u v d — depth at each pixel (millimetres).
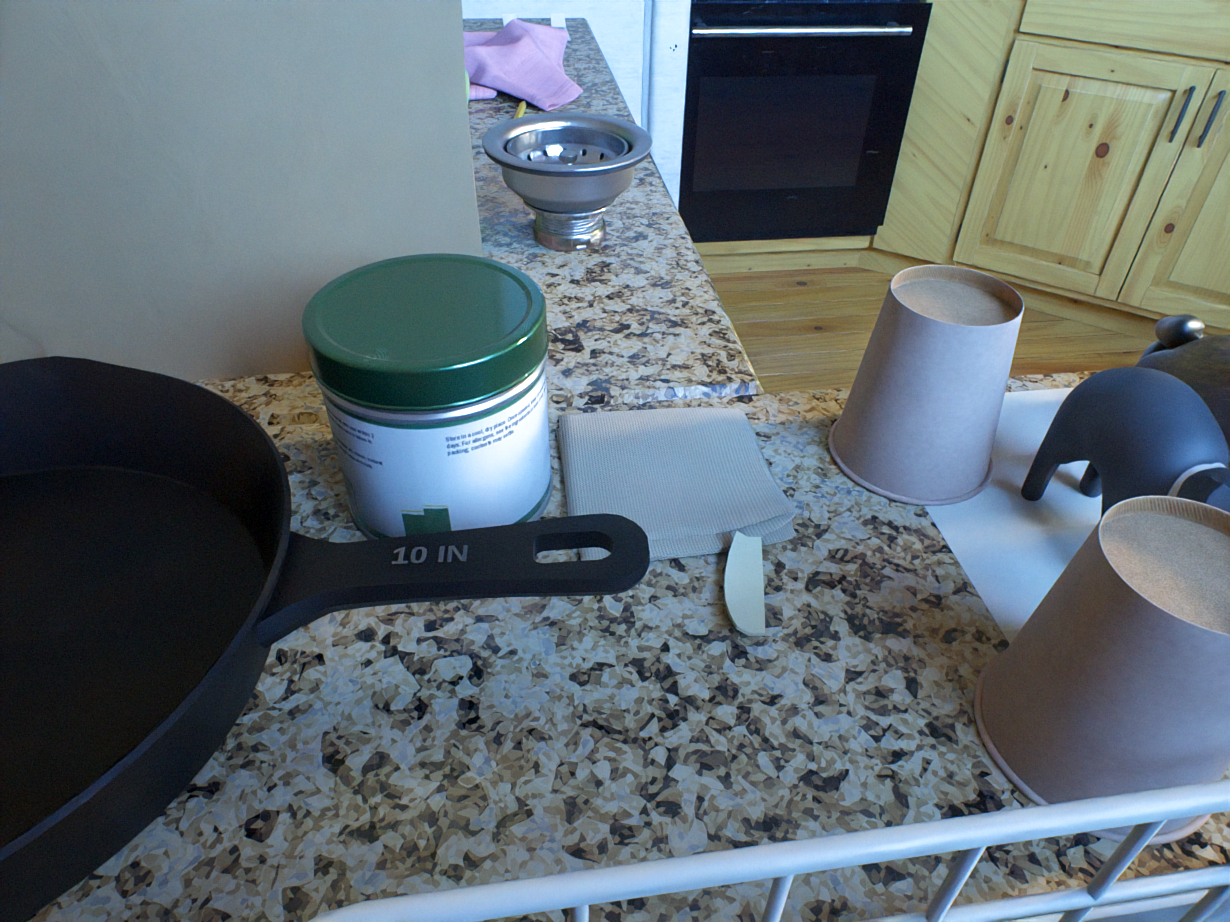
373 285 344
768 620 334
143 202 392
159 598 329
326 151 393
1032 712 272
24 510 365
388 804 271
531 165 523
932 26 2112
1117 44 1922
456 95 389
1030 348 2267
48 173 379
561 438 417
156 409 373
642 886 145
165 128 375
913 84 2168
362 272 352
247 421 344
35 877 224
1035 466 382
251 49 362
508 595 282
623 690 307
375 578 281
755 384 466
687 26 1241
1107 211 2113
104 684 298
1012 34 2035
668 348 492
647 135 573
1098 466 342
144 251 406
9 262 400
